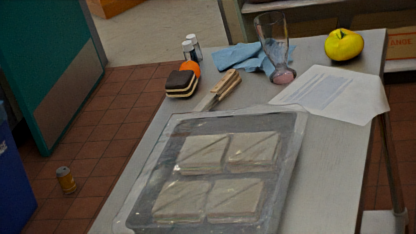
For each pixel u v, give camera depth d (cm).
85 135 396.6
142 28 501.2
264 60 214.1
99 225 171.2
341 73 201.9
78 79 422.1
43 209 347.3
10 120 399.2
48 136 386.7
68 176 348.5
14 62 364.4
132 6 538.6
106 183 352.5
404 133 327.4
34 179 371.8
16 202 333.7
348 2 389.0
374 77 196.0
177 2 525.3
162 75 434.2
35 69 381.4
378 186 301.4
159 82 427.6
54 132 392.6
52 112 392.6
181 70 214.6
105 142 385.2
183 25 488.3
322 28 374.9
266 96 201.7
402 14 365.9
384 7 385.6
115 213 173.5
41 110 382.8
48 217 340.7
